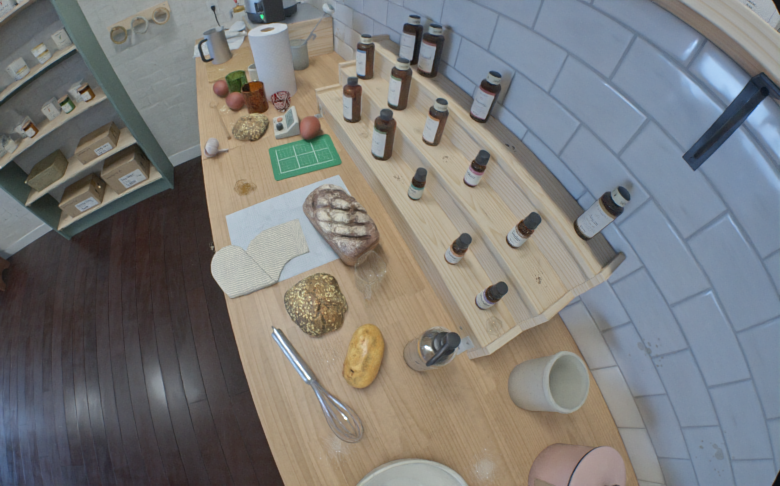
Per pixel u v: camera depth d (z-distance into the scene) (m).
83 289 1.471
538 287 0.350
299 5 1.012
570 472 0.234
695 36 0.094
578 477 0.218
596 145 0.282
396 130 0.548
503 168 0.398
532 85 0.346
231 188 0.646
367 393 0.413
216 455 1.026
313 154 0.688
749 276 0.100
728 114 0.093
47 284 1.492
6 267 1.546
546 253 0.369
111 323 1.355
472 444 0.356
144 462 0.974
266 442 1.068
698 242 0.167
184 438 1.059
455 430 0.371
